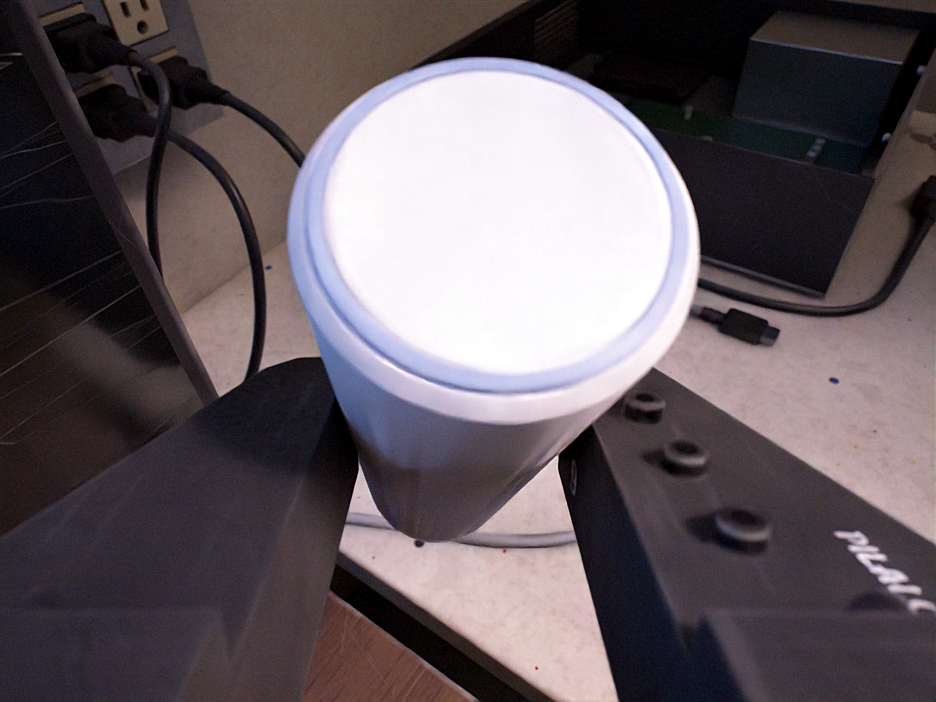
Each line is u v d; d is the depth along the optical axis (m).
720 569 0.068
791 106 0.632
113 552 0.071
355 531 0.373
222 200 0.542
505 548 0.359
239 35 0.496
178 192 0.506
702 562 0.069
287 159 0.582
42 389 0.166
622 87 0.723
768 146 0.614
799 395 0.419
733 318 0.458
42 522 0.077
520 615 0.332
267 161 0.565
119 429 0.190
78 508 0.079
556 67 0.765
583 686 0.306
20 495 0.172
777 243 0.470
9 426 0.162
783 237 0.464
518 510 0.375
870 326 0.458
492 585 0.344
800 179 0.433
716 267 0.516
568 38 0.774
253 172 0.557
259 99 0.533
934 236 0.524
